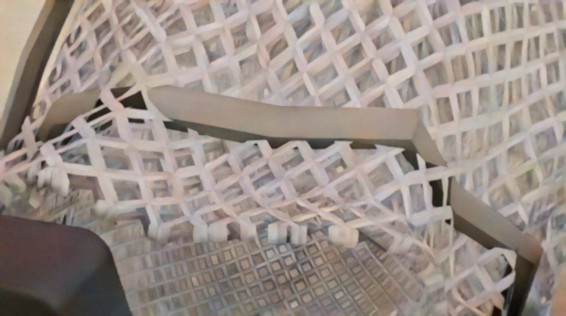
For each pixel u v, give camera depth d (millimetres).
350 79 105
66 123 104
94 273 69
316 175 96
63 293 67
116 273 72
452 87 106
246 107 101
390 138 98
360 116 99
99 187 89
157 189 95
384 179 98
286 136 100
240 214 88
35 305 66
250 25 110
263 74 107
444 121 107
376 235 89
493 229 106
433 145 101
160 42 105
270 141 101
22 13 444
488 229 106
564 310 384
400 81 107
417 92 106
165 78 103
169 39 105
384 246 86
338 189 97
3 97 442
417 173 98
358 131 99
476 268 105
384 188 95
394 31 108
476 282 106
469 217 106
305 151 99
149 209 88
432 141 100
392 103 103
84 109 104
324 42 108
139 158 94
